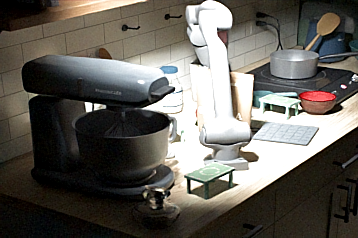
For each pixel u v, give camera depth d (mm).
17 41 1798
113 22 2067
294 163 1849
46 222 1649
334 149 2014
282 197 1876
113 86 1545
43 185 1737
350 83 2410
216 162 1727
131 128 1657
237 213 1643
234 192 1689
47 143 1710
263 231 1841
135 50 2183
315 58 2386
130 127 1657
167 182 1685
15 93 1842
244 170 1810
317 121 2149
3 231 1762
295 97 2339
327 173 2085
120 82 1538
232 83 1955
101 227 1546
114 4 1724
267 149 1942
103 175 1666
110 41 2080
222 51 1795
